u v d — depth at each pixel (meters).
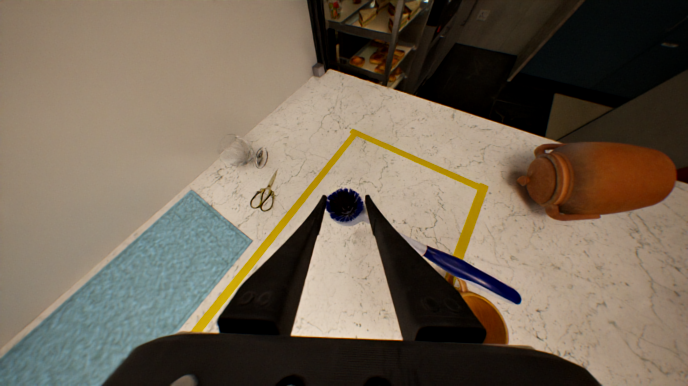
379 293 0.331
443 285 0.058
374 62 0.963
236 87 0.459
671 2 1.063
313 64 0.656
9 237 0.278
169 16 0.303
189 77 0.368
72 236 0.338
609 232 0.352
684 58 1.175
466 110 1.639
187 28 0.329
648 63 1.265
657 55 1.221
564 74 1.536
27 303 0.332
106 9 0.251
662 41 1.173
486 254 0.349
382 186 0.436
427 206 0.404
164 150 0.395
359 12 0.801
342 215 0.157
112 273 0.379
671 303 0.295
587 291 0.310
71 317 0.345
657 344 0.273
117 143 0.327
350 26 0.792
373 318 0.313
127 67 0.293
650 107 0.763
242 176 0.481
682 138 0.615
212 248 0.389
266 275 0.063
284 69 0.558
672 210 0.363
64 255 0.342
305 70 0.637
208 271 0.367
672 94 0.715
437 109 0.550
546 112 1.559
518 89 1.724
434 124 0.521
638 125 0.767
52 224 0.309
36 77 0.233
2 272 0.289
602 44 1.312
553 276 0.324
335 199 0.156
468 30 2.049
